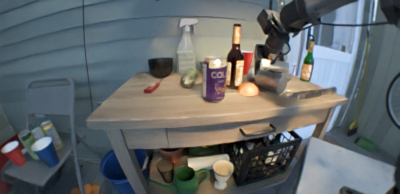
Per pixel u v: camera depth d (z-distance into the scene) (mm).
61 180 670
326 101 390
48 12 482
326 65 937
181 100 388
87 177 767
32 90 469
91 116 282
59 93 494
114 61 699
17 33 455
